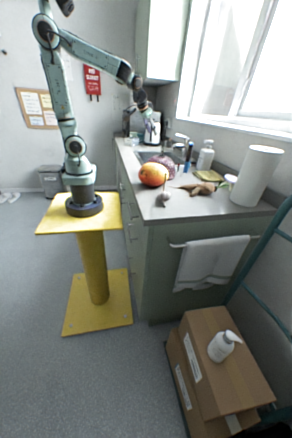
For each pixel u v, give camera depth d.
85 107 2.084
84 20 1.678
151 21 1.264
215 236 0.693
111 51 1.848
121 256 1.560
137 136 1.722
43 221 0.674
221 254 0.678
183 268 0.674
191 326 0.676
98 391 0.818
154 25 1.279
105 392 0.816
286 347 0.700
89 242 0.813
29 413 0.747
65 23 1.663
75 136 0.580
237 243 0.650
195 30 1.294
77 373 0.867
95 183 2.674
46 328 1.029
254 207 0.683
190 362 0.688
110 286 1.281
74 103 2.038
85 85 1.964
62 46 0.457
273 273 0.736
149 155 1.443
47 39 0.427
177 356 0.791
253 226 0.710
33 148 2.214
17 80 1.818
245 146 0.839
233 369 0.570
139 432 0.722
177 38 1.349
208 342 0.633
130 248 1.234
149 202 0.661
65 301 1.175
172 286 0.849
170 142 1.593
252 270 0.847
